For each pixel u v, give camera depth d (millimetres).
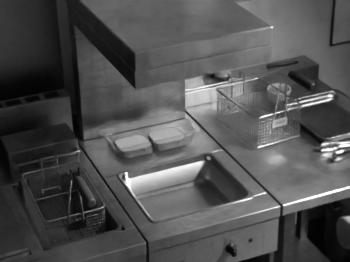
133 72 2139
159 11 2370
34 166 2645
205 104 3077
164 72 2166
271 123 2922
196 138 2846
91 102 2803
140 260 2345
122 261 2321
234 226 2420
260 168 2652
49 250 2303
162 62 2150
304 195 2501
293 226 2558
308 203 2495
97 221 2630
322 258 3427
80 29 2540
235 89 2941
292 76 2573
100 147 2816
